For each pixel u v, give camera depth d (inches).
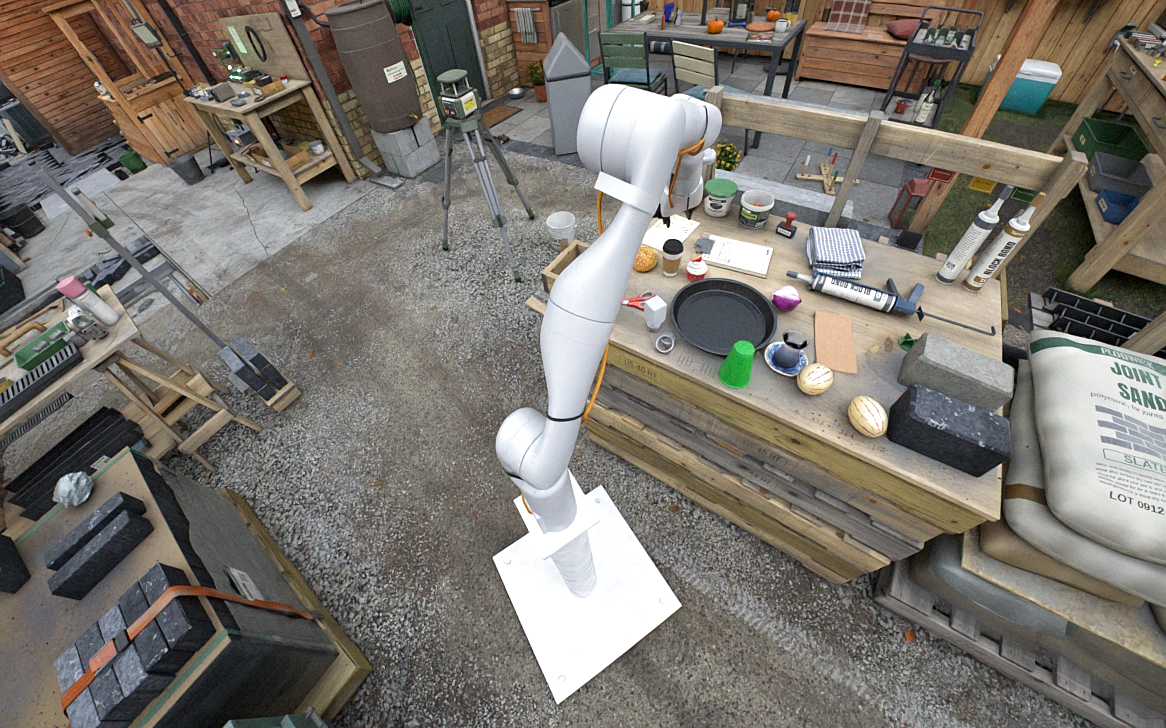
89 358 52.82
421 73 150.06
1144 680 32.46
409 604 56.92
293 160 130.71
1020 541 33.61
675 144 15.71
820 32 150.41
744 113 53.12
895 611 48.54
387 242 117.84
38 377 49.30
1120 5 109.22
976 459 29.35
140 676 30.39
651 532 59.69
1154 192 62.43
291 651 41.92
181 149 192.02
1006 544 34.13
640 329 44.66
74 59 222.21
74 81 225.95
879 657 46.57
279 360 91.76
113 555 39.28
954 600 43.22
